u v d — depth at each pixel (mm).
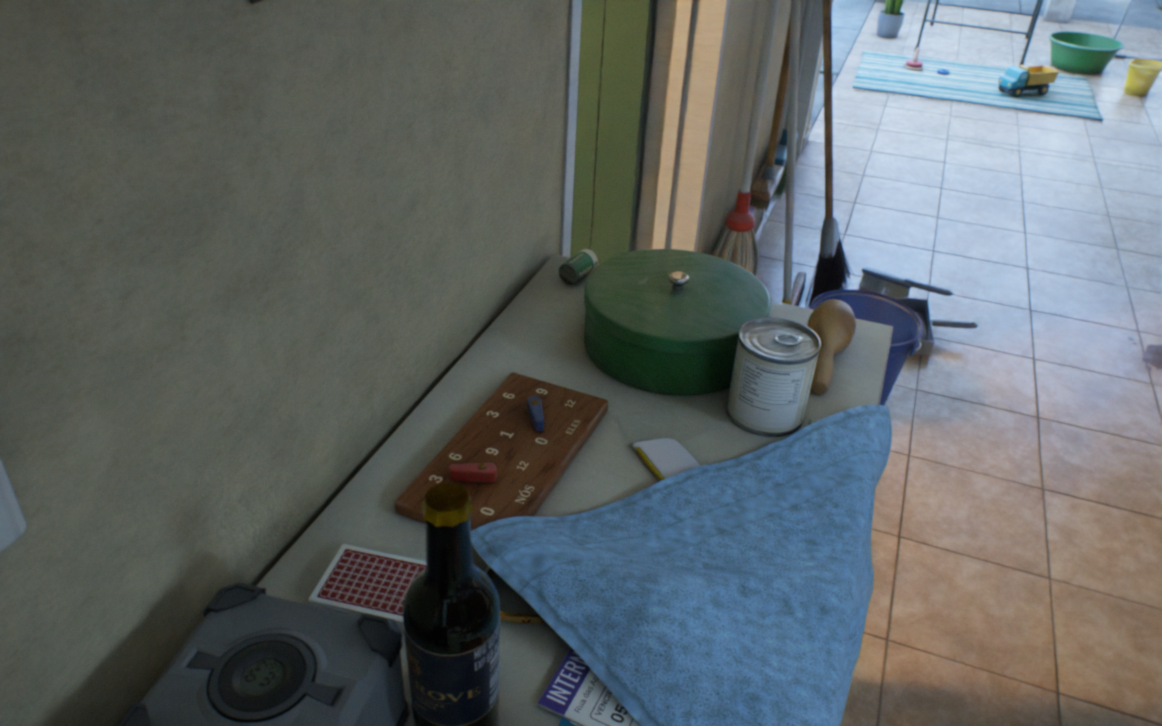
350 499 755
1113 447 2261
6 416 446
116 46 457
